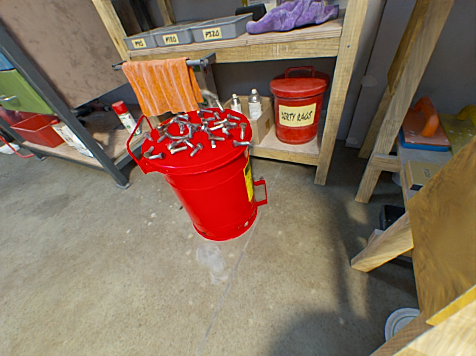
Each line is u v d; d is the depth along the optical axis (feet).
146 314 1.972
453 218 0.629
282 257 2.166
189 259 2.324
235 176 1.822
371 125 2.585
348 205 2.509
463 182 0.620
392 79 1.835
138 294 2.126
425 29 1.481
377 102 2.656
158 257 2.408
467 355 0.657
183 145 1.709
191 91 2.333
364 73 2.699
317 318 1.731
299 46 1.769
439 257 0.654
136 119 4.385
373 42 2.453
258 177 3.148
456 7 1.842
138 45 2.521
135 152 3.569
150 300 2.062
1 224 3.322
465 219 0.578
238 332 1.749
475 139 0.609
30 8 2.169
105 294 2.183
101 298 2.158
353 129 3.048
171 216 2.849
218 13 2.946
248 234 2.438
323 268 2.018
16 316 2.165
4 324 2.123
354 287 1.855
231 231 2.250
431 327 0.667
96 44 2.797
